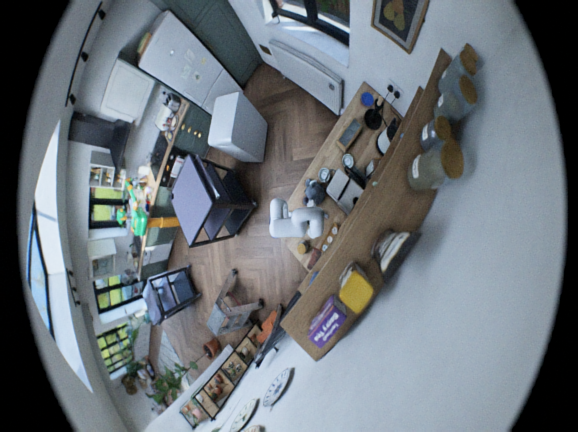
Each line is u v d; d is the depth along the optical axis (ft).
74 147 1.951
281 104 7.775
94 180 3.460
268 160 7.962
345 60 3.938
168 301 7.563
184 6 2.959
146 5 2.185
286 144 7.706
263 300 8.084
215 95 6.864
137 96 3.965
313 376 1.646
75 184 2.498
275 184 7.862
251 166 8.224
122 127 3.864
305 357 2.284
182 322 10.251
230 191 7.847
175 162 6.857
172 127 6.168
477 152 0.802
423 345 0.659
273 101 7.897
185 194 5.167
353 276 1.357
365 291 1.326
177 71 4.444
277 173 7.833
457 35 0.837
